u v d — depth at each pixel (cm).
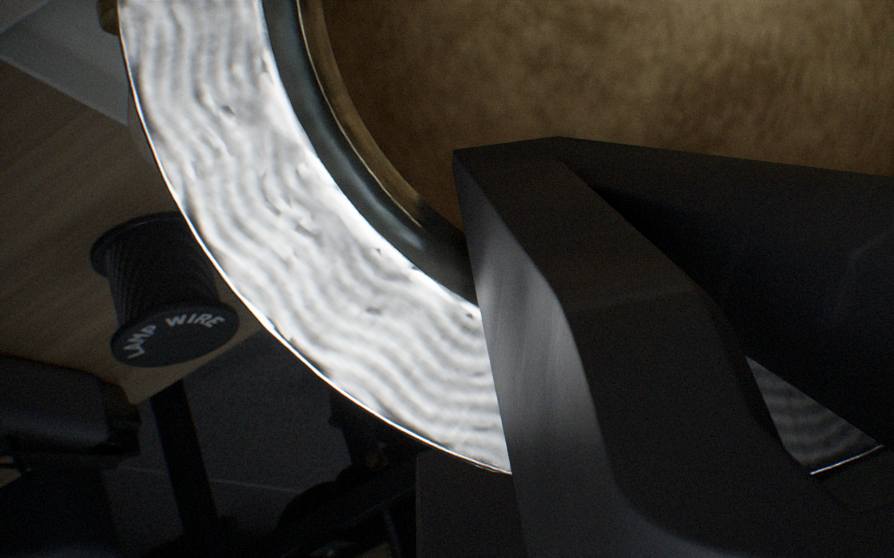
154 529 381.5
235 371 318.8
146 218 78.8
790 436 13.9
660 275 9.8
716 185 12.9
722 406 8.4
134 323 76.9
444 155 20.7
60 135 70.7
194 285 78.6
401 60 20.6
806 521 7.6
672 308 9.3
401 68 20.6
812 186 12.4
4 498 266.0
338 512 248.8
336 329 13.5
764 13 20.9
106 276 81.9
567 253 10.5
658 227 13.1
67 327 86.2
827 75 20.4
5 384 84.5
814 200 12.2
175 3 13.4
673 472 7.9
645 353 8.8
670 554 7.5
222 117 13.4
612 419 8.2
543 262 10.2
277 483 380.3
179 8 13.4
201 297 78.6
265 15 13.5
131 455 92.2
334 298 13.5
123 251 79.0
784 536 7.5
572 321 9.1
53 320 85.0
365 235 13.6
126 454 91.8
